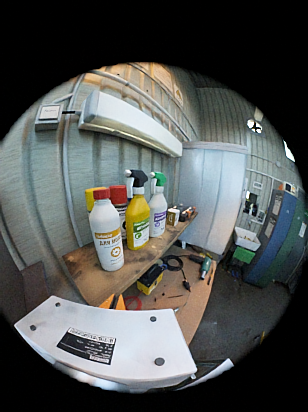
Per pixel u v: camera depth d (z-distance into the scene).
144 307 0.491
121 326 0.059
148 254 0.317
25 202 0.161
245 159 0.994
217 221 1.769
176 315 0.434
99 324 0.058
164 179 0.352
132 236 0.308
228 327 0.680
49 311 0.053
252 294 0.972
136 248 0.329
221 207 1.573
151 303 0.514
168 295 0.560
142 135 0.301
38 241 0.215
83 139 0.222
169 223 0.517
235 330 0.591
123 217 0.349
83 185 0.290
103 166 0.319
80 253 0.304
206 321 0.871
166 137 0.393
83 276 0.224
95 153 0.285
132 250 0.334
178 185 0.914
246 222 1.357
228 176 1.334
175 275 0.707
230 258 1.663
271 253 0.816
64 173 0.230
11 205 0.126
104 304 0.112
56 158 0.189
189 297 0.530
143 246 0.350
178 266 0.781
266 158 0.682
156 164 0.551
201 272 0.662
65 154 0.206
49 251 0.257
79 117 0.163
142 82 0.203
